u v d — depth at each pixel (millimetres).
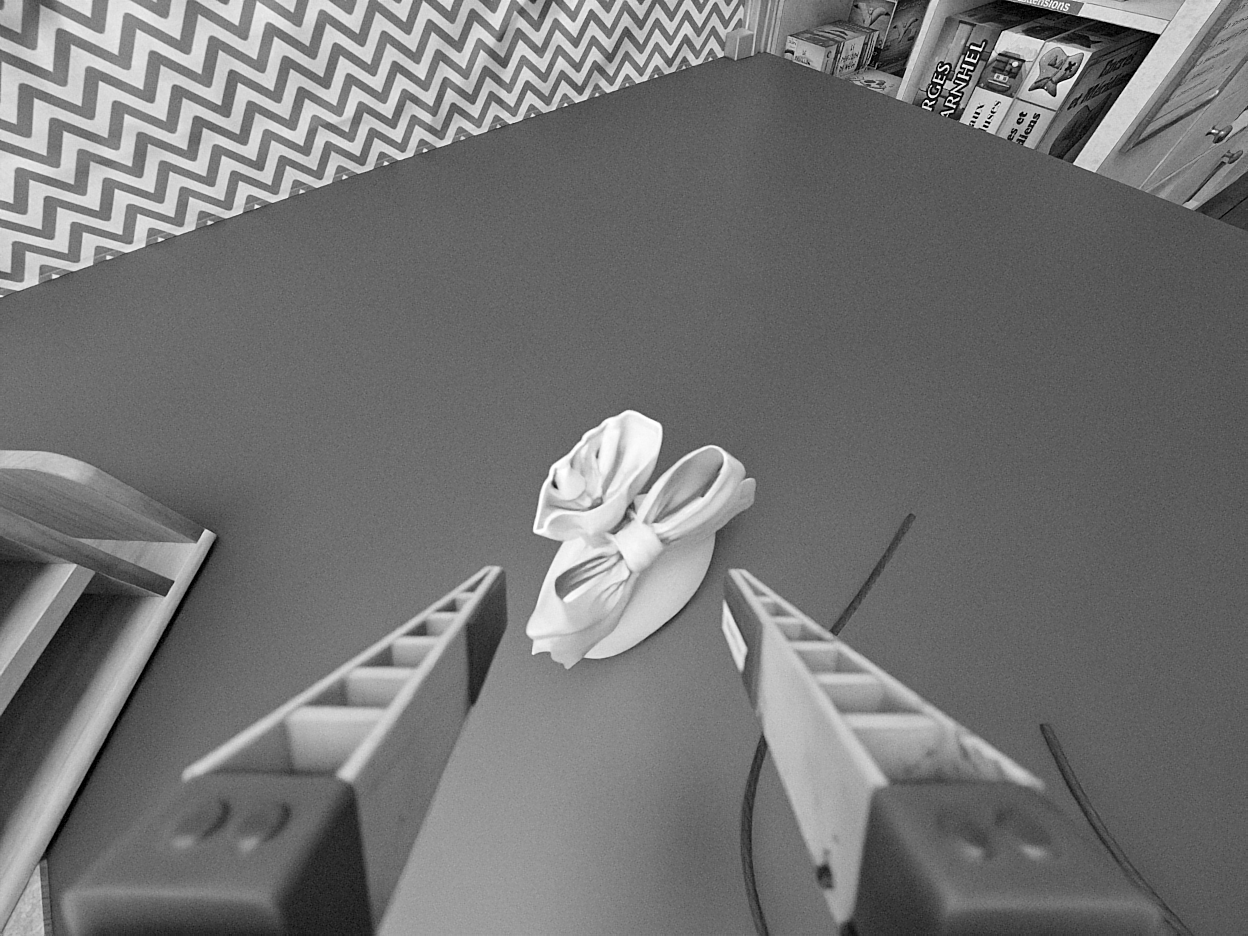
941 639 226
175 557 257
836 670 78
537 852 189
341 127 489
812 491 274
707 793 197
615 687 222
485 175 507
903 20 1062
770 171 480
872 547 253
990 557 247
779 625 88
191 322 393
